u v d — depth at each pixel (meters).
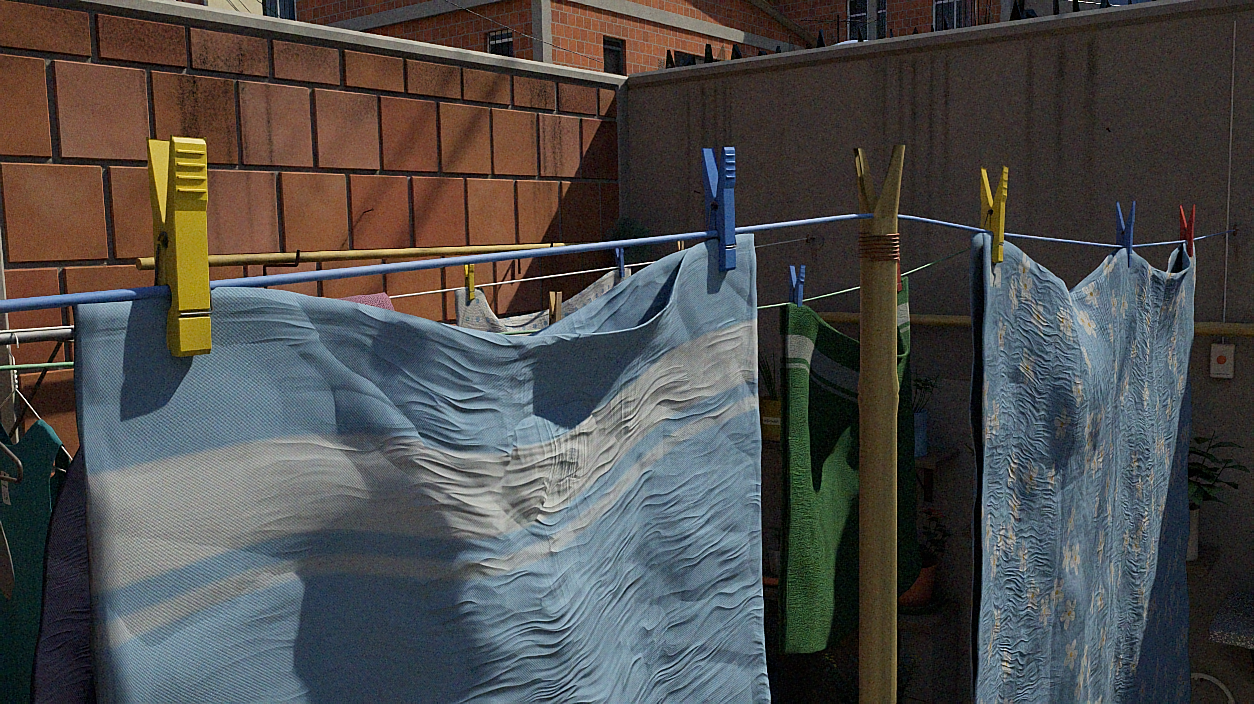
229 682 0.391
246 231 2.355
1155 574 1.753
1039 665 1.239
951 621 2.860
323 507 0.414
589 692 0.543
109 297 0.344
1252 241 2.400
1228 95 2.401
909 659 2.794
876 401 0.829
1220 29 2.398
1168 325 1.795
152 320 0.358
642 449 0.591
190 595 0.374
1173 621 1.923
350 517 0.421
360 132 2.590
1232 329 2.392
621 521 0.574
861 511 0.851
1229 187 2.412
